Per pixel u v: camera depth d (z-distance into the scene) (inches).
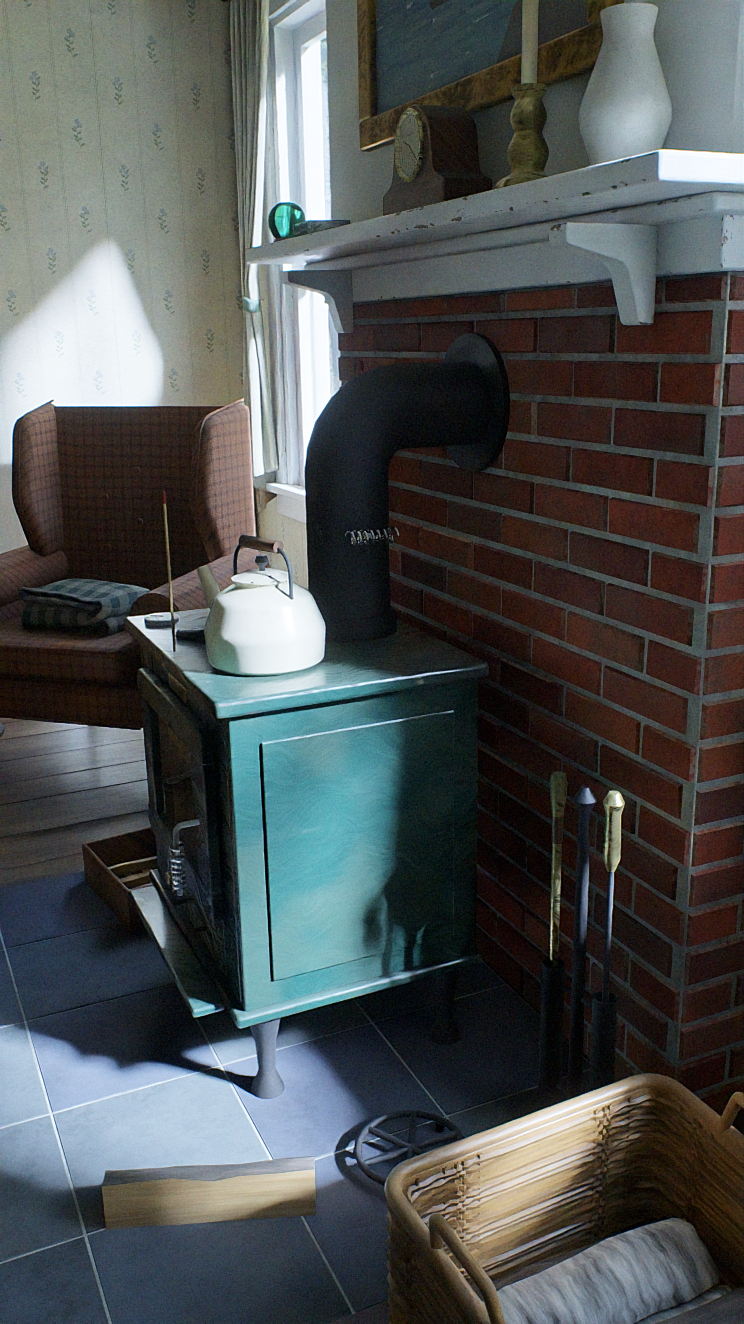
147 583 143.64
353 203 95.86
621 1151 62.24
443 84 78.99
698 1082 71.99
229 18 150.06
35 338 149.87
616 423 67.56
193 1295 60.95
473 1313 47.53
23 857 113.80
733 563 62.63
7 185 143.97
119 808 125.31
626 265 60.15
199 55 149.65
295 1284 61.53
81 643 121.78
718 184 52.39
